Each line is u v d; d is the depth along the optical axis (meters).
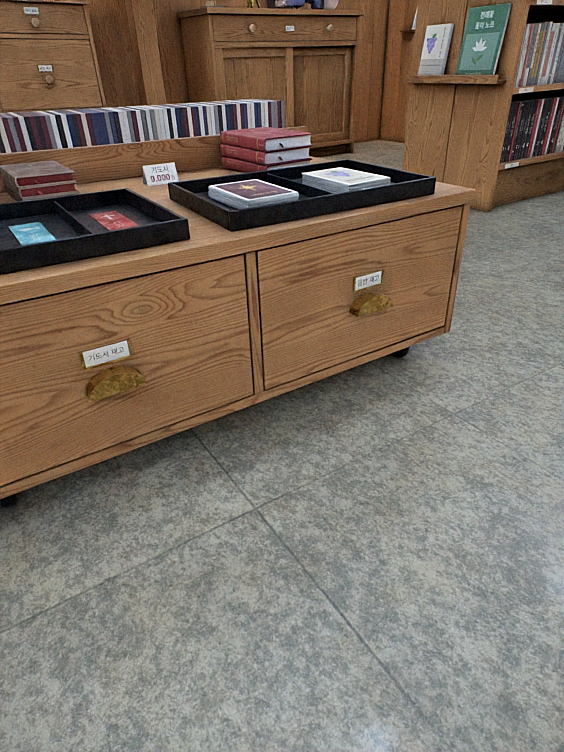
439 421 1.002
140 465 0.913
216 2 3.309
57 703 0.580
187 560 0.737
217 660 0.614
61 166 0.998
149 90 3.025
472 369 1.165
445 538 0.759
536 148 2.344
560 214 2.240
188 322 0.783
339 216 0.856
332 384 1.125
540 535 0.761
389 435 0.968
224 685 0.590
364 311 0.943
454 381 1.123
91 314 0.698
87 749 0.542
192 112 1.292
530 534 0.763
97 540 0.773
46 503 0.841
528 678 0.591
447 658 0.610
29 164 1.023
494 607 0.665
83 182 1.136
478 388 1.098
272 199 0.871
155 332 0.760
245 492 0.849
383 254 0.944
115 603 0.682
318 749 0.535
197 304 0.778
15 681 0.603
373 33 3.981
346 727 0.551
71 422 0.749
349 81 3.614
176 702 0.577
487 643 0.625
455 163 2.375
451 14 2.186
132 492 0.856
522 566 0.716
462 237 1.040
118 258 0.697
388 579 0.702
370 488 0.850
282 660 0.612
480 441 0.947
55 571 0.728
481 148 2.244
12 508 0.834
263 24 3.117
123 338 0.737
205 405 0.869
